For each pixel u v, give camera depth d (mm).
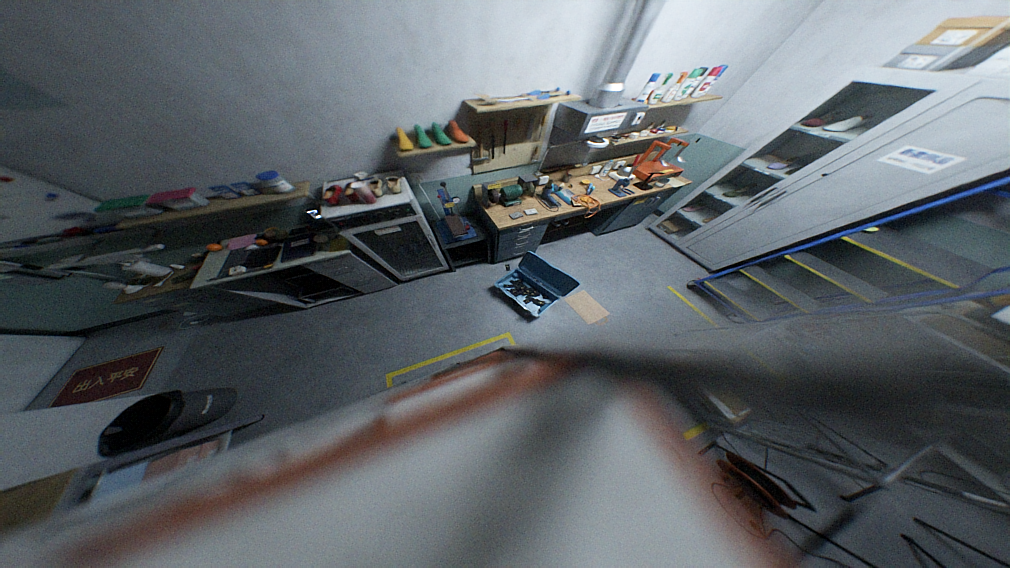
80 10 611
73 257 1218
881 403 62
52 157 853
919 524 1099
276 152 1086
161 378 1620
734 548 122
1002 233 1117
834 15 1272
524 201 1766
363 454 153
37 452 979
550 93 1190
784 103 1555
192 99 833
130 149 904
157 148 929
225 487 153
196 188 1118
